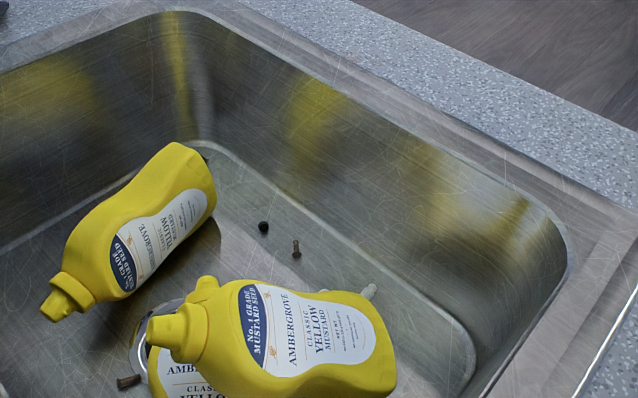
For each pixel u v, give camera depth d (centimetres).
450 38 221.5
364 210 49.8
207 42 54.0
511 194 36.8
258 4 53.6
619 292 30.6
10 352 44.9
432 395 43.4
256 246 53.4
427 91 44.2
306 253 53.0
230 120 58.9
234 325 34.5
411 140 40.9
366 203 49.0
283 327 36.8
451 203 41.3
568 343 28.4
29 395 42.5
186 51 55.7
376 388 38.5
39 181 51.7
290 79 47.7
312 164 52.0
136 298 48.9
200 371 35.1
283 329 36.7
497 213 38.6
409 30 50.9
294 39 48.5
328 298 42.2
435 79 45.4
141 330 46.5
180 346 33.9
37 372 43.8
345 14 52.7
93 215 43.5
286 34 49.1
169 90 58.1
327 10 53.2
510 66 208.2
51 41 47.4
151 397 42.7
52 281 42.4
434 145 39.6
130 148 58.2
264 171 59.3
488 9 239.8
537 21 233.5
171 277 50.6
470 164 38.2
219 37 52.2
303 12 52.8
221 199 57.7
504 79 45.7
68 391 42.8
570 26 231.3
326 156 49.7
